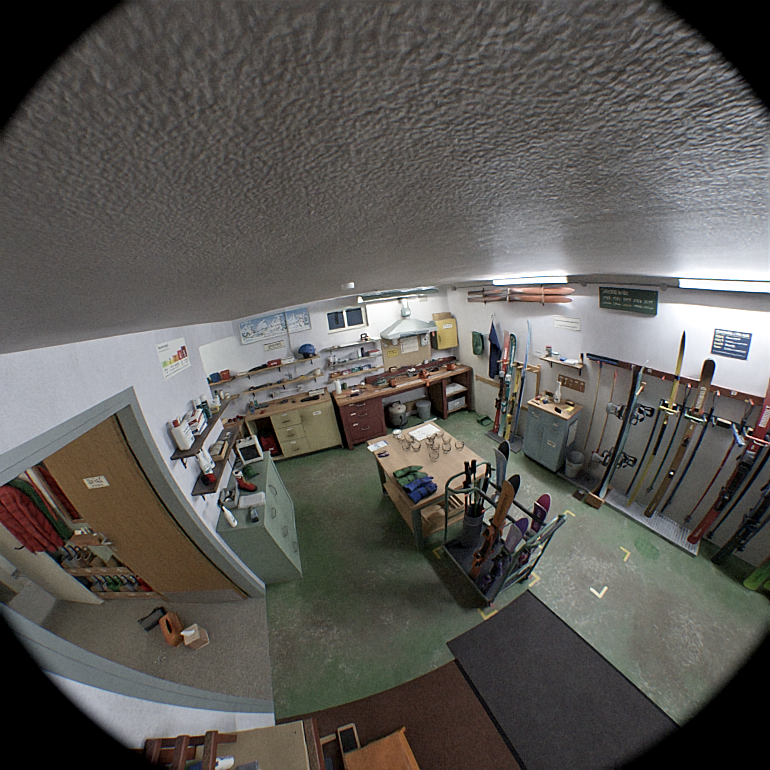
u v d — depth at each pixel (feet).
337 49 0.179
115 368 2.170
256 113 0.297
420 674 2.333
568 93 0.230
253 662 2.283
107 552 2.406
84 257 0.413
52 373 0.969
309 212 1.095
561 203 0.993
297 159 0.570
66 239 0.271
